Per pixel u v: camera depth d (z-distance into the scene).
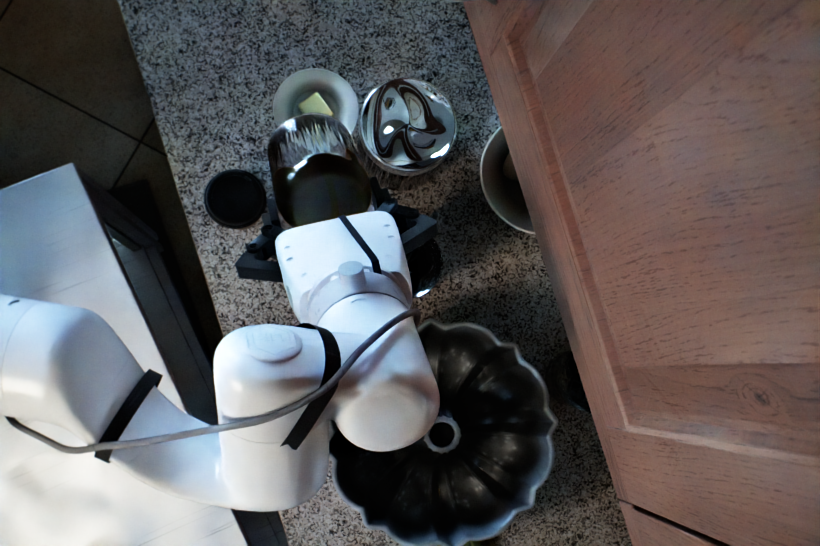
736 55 0.442
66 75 2.192
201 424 0.863
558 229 0.805
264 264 0.943
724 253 0.517
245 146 1.363
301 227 0.957
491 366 1.389
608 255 0.704
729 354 0.550
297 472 0.794
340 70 1.388
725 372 0.567
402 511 1.360
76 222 1.455
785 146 0.425
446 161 1.406
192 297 2.213
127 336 1.459
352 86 1.390
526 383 1.360
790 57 0.400
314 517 1.356
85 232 1.456
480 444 1.390
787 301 0.466
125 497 1.449
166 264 2.203
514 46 0.785
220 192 1.253
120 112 2.207
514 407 1.388
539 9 0.712
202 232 1.349
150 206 2.203
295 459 0.786
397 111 1.250
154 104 1.347
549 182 0.791
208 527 1.465
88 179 1.537
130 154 2.206
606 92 0.611
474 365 1.386
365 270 0.894
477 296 1.404
